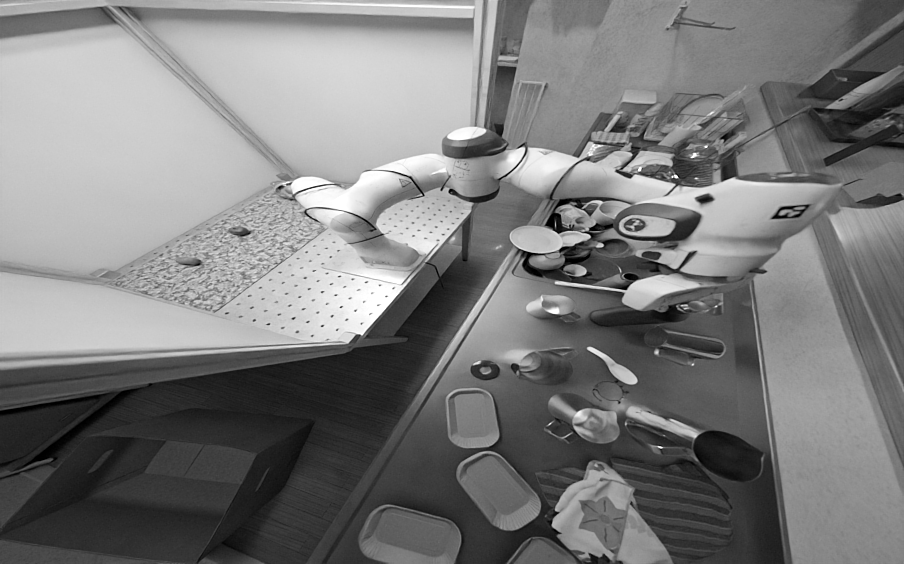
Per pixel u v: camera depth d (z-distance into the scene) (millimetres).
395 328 1179
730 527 363
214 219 942
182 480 985
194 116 757
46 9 478
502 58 1947
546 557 370
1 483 921
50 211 626
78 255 706
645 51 1072
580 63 1780
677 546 356
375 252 693
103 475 895
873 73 949
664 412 432
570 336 582
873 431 340
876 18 844
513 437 462
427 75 540
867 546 297
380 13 429
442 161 487
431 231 895
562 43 1692
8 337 248
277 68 611
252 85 681
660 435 392
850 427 359
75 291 566
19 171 561
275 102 722
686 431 363
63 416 998
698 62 1066
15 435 904
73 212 658
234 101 758
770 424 435
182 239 877
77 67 554
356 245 645
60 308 397
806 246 557
